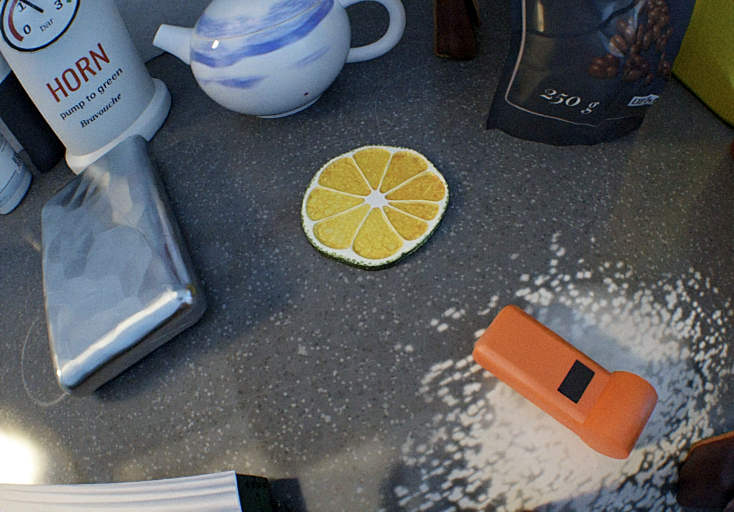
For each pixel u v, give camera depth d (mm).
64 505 89
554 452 118
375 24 248
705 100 188
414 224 163
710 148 175
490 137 185
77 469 125
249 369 143
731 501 70
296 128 200
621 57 124
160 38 161
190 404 138
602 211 160
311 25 157
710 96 182
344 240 162
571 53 132
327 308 152
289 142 196
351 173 178
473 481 118
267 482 119
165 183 194
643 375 125
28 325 162
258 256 166
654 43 120
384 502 118
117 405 139
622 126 172
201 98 227
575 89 146
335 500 119
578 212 161
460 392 133
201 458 128
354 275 157
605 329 136
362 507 117
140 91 197
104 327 131
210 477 96
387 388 136
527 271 151
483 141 184
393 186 173
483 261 155
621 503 105
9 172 194
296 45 158
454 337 142
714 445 92
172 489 94
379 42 198
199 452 129
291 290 157
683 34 115
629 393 105
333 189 175
